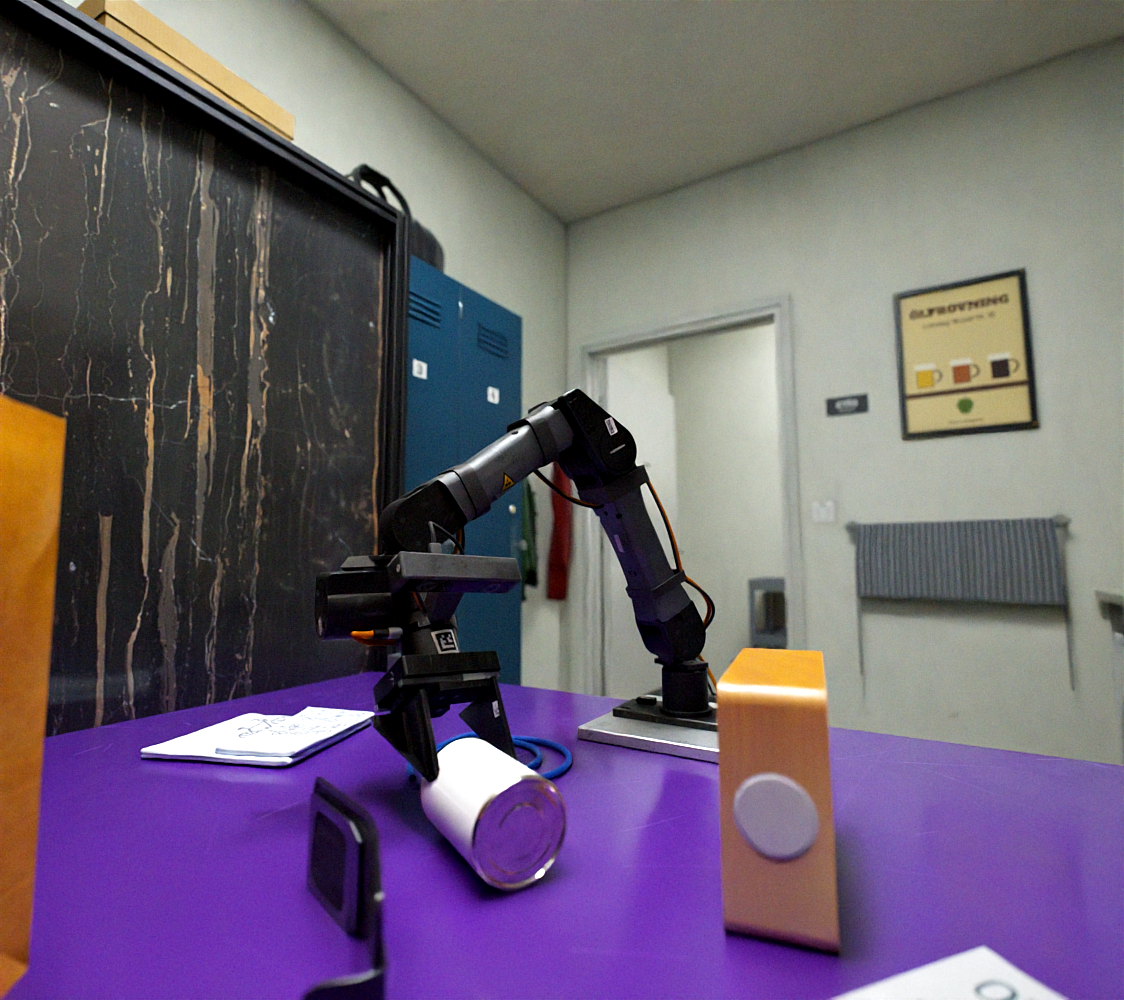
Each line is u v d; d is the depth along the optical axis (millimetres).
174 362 958
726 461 4152
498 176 2774
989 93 2289
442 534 623
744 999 317
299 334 1149
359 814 382
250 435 1056
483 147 2643
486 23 2029
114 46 886
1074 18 2023
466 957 352
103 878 443
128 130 923
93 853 480
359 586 566
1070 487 2066
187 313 979
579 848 483
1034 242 2177
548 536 2950
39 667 353
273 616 1072
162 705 915
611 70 2228
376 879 301
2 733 326
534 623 2807
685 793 593
